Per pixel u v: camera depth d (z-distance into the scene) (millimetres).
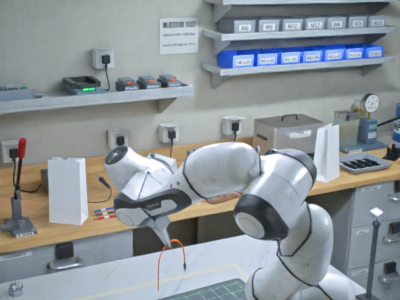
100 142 2949
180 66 3030
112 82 2893
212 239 3408
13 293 2104
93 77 2769
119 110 2948
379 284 3264
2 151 2708
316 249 1293
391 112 3758
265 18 3119
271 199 1243
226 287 2200
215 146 1347
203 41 3050
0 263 2276
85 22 2758
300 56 3161
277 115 3377
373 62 3331
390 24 3564
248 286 1494
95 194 2713
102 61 2771
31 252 2318
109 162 1574
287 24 3041
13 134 2750
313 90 3442
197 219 3272
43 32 2687
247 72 2988
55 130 2832
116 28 2830
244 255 2440
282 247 1352
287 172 1283
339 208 3119
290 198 1262
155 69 2974
